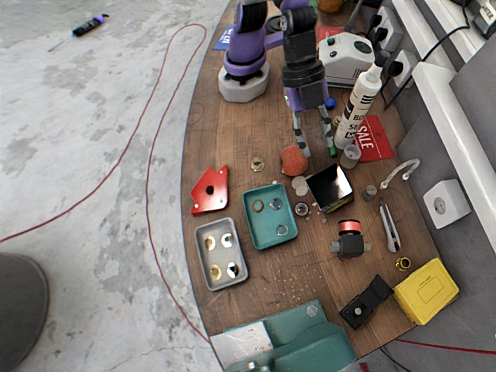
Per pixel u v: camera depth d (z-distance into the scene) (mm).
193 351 362
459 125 435
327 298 371
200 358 376
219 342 160
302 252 377
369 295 402
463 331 596
